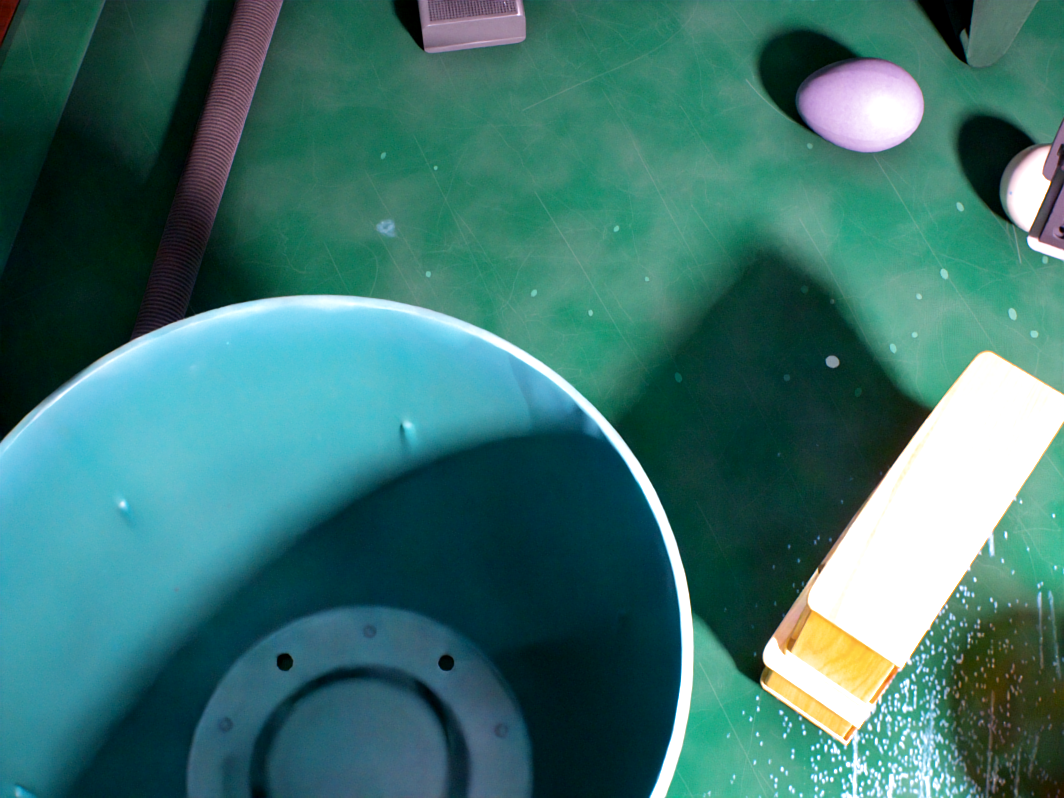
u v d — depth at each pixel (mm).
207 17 1016
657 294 908
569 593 727
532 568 746
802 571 824
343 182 950
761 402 873
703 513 841
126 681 742
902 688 793
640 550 616
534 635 769
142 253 928
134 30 1012
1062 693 790
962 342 889
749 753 778
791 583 821
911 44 995
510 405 651
